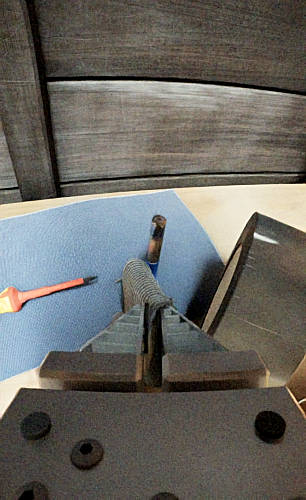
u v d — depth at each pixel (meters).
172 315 0.117
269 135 0.492
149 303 0.134
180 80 0.393
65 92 0.349
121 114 0.396
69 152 0.422
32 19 0.236
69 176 0.456
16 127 0.281
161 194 0.378
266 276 0.134
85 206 0.345
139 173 0.491
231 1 0.310
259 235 0.147
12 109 0.265
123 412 0.053
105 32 0.305
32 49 0.231
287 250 0.143
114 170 0.472
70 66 0.325
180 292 0.275
